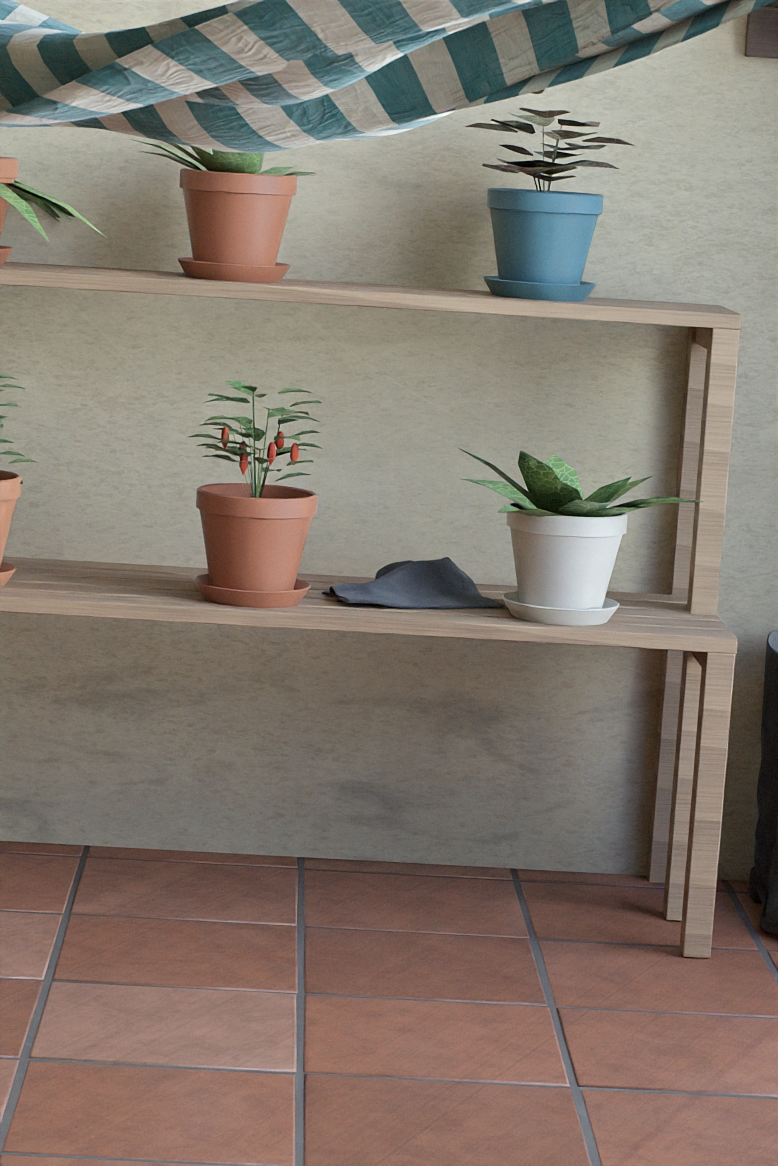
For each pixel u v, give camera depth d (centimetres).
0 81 281.4
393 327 413.5
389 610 384.1
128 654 419.5
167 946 375.0
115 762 421.8
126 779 422.2
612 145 410.5
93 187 409.5
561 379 415.2
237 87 269.9
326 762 422.6
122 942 375.6
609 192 411.5
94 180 409.3
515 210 392.5
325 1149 304.5
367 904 401.6
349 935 385.5
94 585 389.6
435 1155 304.6
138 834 423.5
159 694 420.5
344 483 416.6
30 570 397.8
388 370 414.4
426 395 415.1
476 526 418.1
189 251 411.1
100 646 419.2
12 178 394.7
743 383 416.0
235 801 423.1
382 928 390.0
